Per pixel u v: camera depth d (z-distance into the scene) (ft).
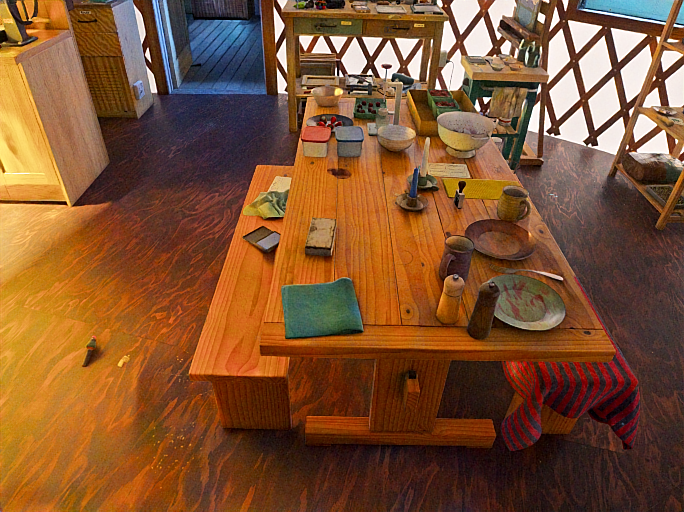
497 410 5.874
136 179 10.329
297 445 5.442
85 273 7.770
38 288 7.446
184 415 5.713
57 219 9.020
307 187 5.250
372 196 5.128
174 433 5.516
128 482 5.029
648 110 9.775
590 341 3.513
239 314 5.039
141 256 8.168
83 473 5.086
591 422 5.752
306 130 5.926
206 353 4.602
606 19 10.556
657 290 7.767
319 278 4.022
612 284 7.866
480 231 4.581
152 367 6.276
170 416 5.695
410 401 4.617
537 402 4.469
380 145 6.173
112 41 11.723
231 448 5.388
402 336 3.517
